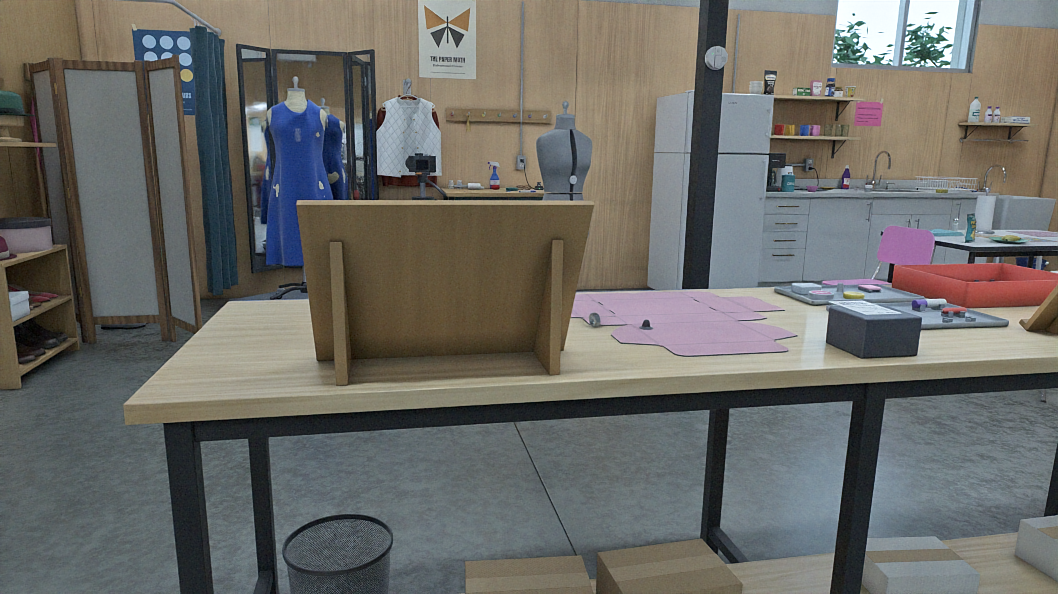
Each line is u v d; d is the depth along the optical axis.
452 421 1.134
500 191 5.496
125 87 4.091
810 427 3.187
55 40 4.722
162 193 4.183
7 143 3.449
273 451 2.848
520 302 1.187
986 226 4.513
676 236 5.639
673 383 1.156
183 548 1.081
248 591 1.951
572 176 4.003
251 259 5.402
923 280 1.824
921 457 2.888
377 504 2.438
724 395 1.224
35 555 2.105
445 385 1.090
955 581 1.577
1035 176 6.974
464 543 2.206
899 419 3.301
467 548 2.178
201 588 1.100
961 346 1.361
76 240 4.201
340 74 5.464
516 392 1.104
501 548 2.181
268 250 4.628
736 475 2.701
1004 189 6.933
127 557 2.103
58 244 4.450
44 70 4.113
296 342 1.316
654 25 5.906
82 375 3.743
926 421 3.282
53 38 4.694
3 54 4.070
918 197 6.045
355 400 1.055
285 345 1.295
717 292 1.851
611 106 5.978
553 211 1.069
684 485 2.613
